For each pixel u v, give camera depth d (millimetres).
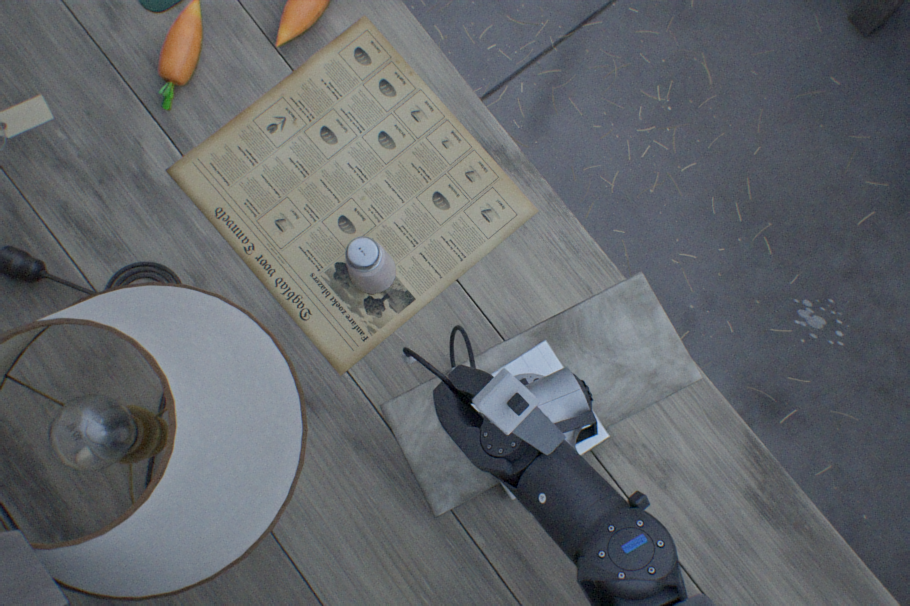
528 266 1104
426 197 1119
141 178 1127
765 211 1996
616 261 1982
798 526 1051
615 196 2005
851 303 1961
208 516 713
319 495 1062
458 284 1102
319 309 1098
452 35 2070
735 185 2006
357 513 1058
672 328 1087
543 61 2058
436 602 1041
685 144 2023
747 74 2047
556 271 1102
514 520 1055
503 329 1091
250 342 788
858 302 1961
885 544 1880
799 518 1052
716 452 1065
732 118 2031
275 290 1102
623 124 2032
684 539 1050
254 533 785
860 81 2040
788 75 2045
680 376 1077
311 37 1154
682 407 1074
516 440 748
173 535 694
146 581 747
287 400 796
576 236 1109
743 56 2054
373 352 1089
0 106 1142
